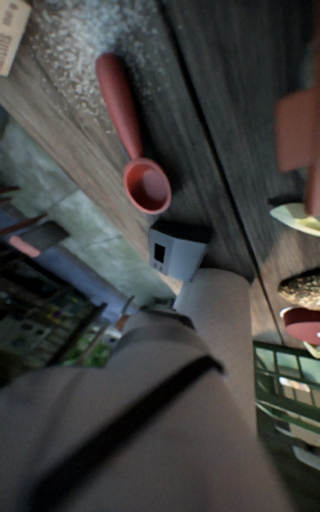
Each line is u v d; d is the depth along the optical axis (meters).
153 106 0.148
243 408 0.147
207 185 0.185
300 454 0.605
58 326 3.618
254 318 0.386
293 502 0.939
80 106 0.168
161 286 2.113
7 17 0.126
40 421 0.054
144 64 0.130
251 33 0.103
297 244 0.203
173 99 0.140
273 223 0.193
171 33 0.115
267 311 0.343
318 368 0.468
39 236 1.641
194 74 0.125
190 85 0.132
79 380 0.071
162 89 0.137
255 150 0.147
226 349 0.180
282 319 0.347
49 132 0.203
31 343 3.143
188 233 0.216
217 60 0.116
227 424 0.056
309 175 0.090
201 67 0.121
